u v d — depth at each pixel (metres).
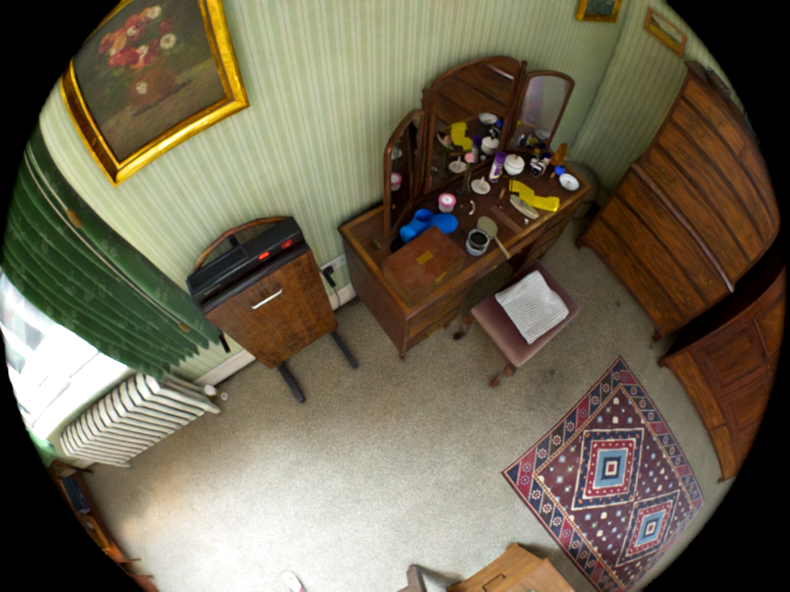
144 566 1.273
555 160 1.684
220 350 1.721
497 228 1.474
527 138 1.576
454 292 1.506
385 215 1.275
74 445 1.073
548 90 1.307
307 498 1.669
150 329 0.973
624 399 1.892
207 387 1.702
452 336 2.090
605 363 2.007
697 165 1.229
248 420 1.846
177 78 0.619
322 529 1.593
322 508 1.648
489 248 1.464
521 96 1.337
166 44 0.526
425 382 1.971
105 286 0.709
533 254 1.963
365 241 1.469
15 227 0.361
